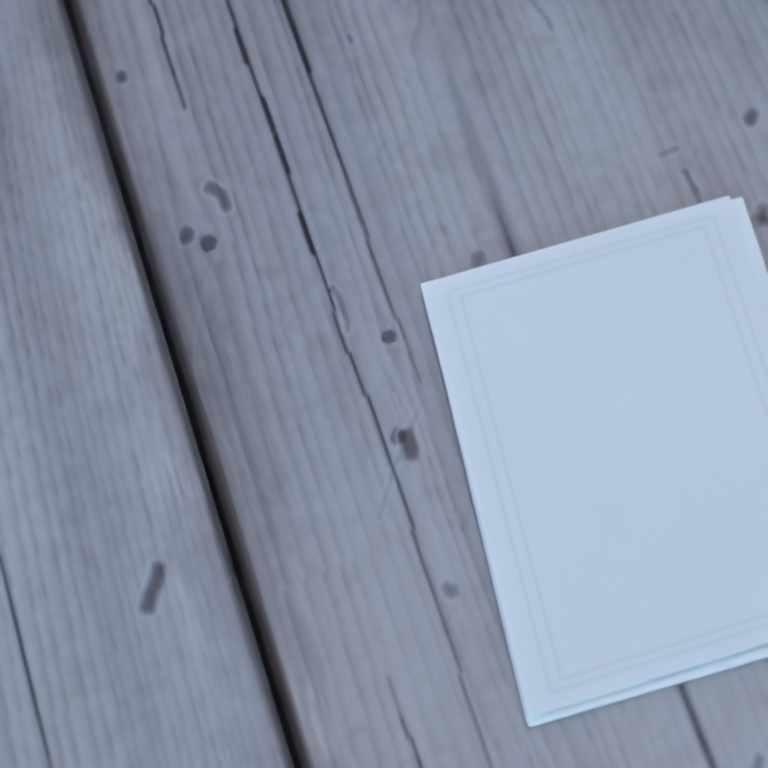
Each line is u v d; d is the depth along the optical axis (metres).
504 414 0.505
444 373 0.510
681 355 0.510
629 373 0.509
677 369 0.509
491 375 0.510
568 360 0.511
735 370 0.508
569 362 0.511
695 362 0.509
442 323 0.517
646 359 0.510
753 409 0.503
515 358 0.512
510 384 0.508
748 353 0.510
